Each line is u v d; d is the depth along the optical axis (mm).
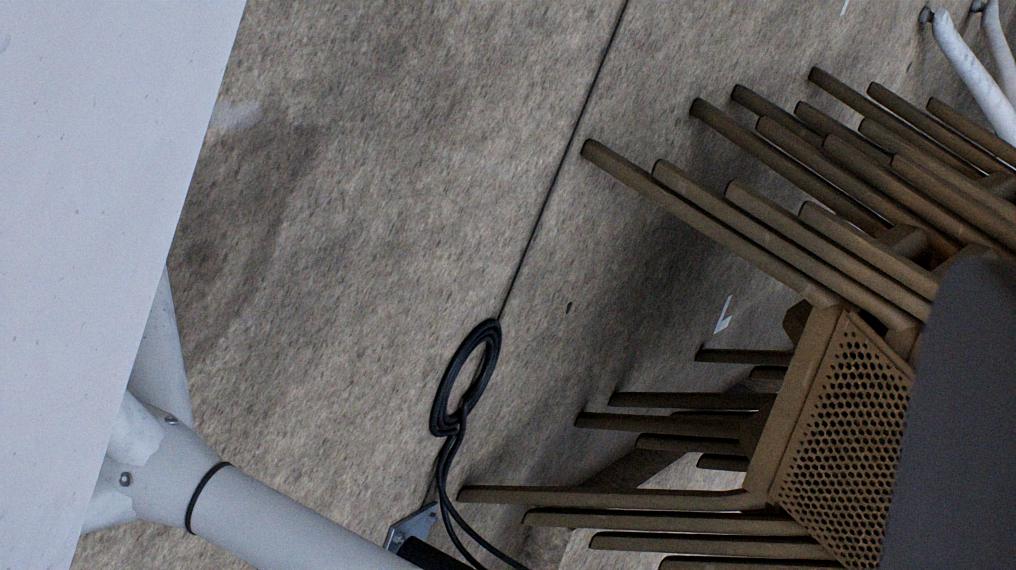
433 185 3139
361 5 2714
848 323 3483
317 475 3223
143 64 760
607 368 4231
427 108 3010
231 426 2903
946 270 3589
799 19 4344
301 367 3014
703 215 3545
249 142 2615
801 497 3563
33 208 740
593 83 3521
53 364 794
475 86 3118
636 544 3677
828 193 3894
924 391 87
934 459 85
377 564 1932
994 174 4345
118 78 751
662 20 3668
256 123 2610
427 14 2885
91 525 1999
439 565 3610
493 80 3165
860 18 4729
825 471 3524
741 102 4160
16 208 731
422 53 2922
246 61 2527
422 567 3611
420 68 2936
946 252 3822
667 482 4653
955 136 4461
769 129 3937
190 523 1985
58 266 768
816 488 3536
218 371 2801
